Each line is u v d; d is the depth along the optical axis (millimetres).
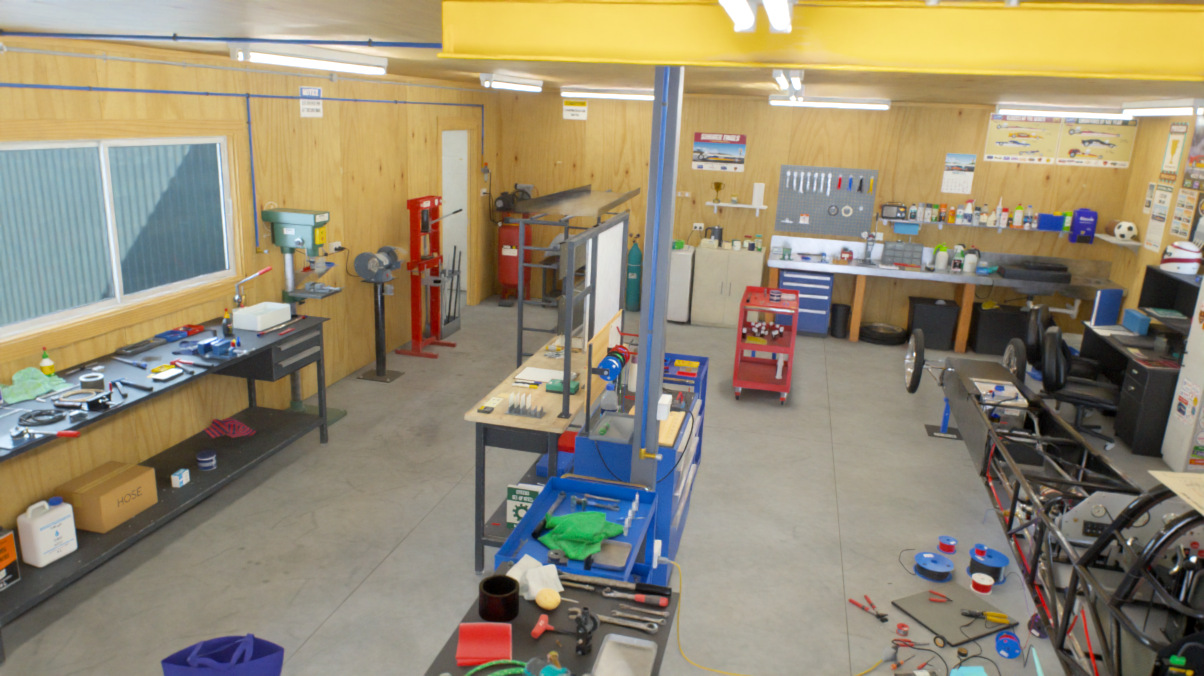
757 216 9567
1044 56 1519
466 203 10413
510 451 5807
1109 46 1490
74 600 3901
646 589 2563
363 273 6837
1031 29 1514
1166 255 6881
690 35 1662
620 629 2394
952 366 6342
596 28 1704
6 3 2482
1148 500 2910
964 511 5207
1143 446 6222
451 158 10314
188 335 5023
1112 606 2794
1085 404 6180
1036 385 7842
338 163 6722
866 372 8011
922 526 4988
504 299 10370
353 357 7287
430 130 8311
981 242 9044
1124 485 4081
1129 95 5159
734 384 7024
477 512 4168
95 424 4590
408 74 7244
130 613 3822
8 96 3888
